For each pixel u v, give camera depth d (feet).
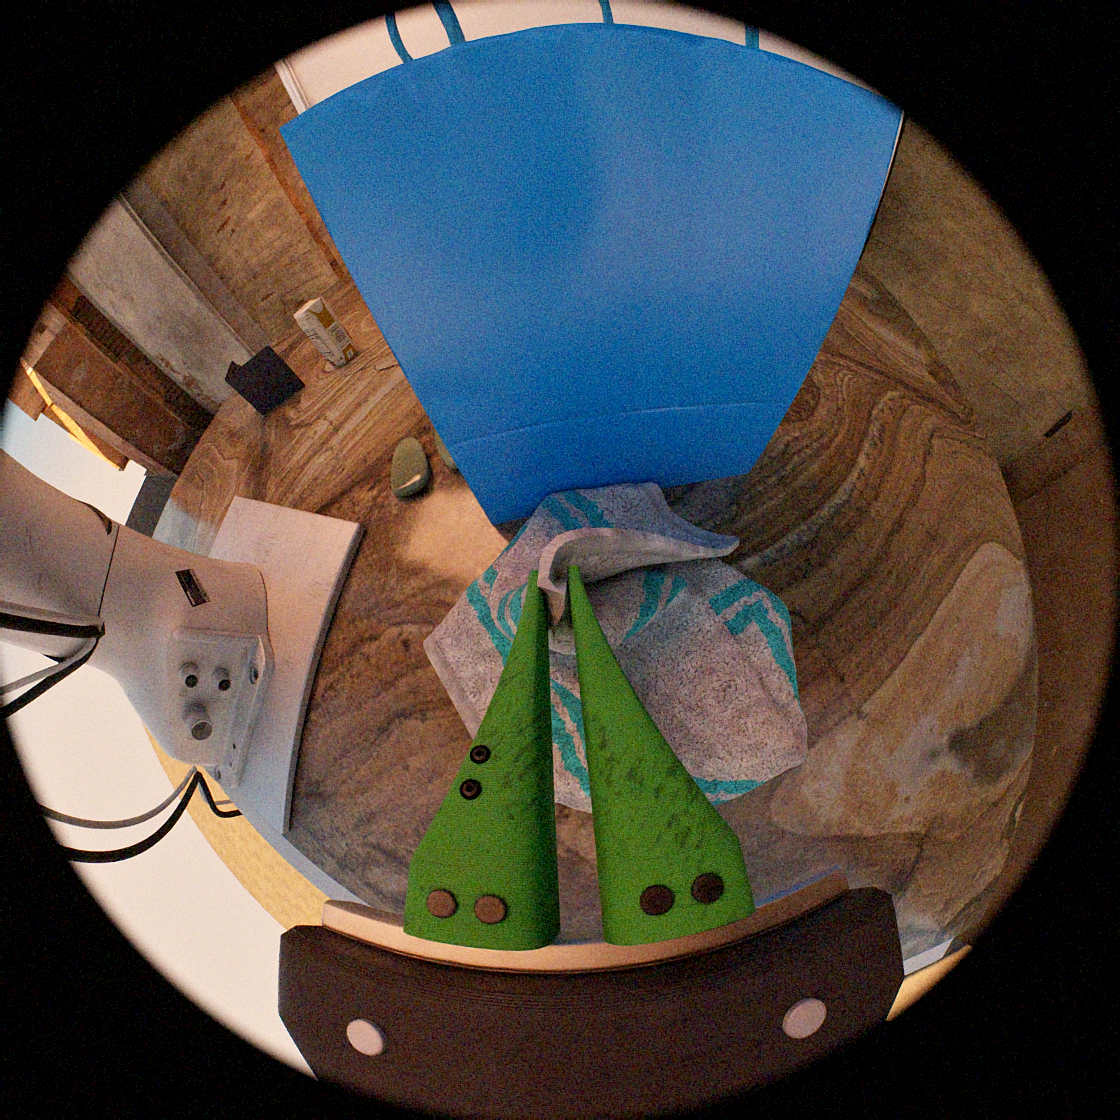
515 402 0.417
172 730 0.370
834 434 0.643
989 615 0.375
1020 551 0.372
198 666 0.456
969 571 0.434
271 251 2.304
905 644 0.443
